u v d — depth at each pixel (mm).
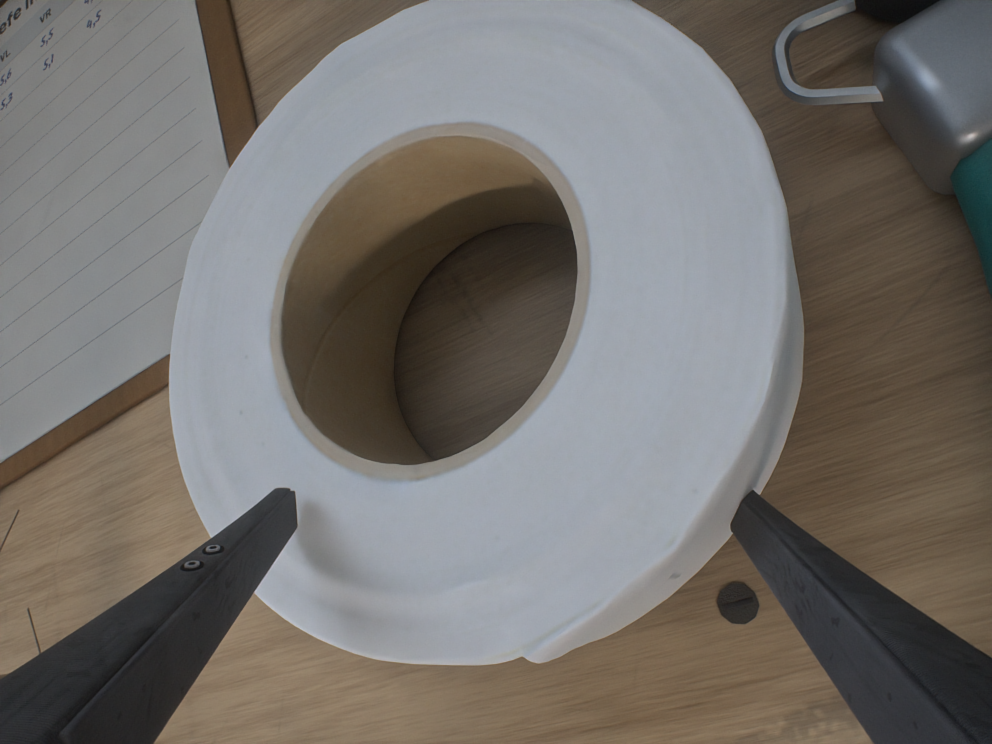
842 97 159
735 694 158
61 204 317
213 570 112
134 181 295
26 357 304
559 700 175
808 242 172
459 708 186
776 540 123
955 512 147
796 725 151
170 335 263
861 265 165
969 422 149
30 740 70
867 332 162
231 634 226
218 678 224
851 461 158
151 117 299
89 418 276
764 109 184
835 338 164
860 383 160
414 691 193
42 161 333
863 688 91
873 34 175
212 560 114
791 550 118
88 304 291
